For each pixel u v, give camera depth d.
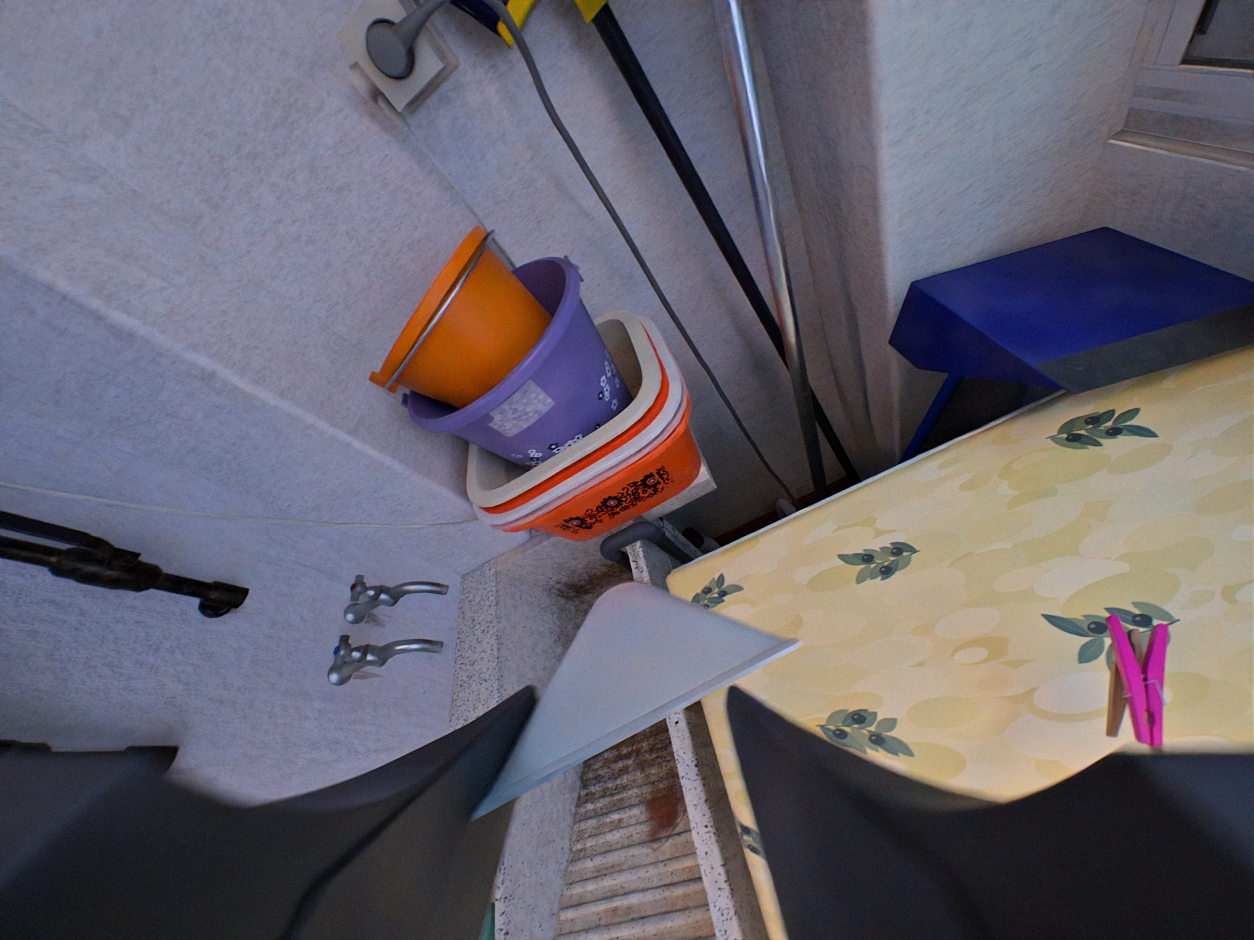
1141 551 0.333
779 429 1.042
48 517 0.429
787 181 0.615
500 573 0.841
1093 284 0.423
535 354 0.429
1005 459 0.412
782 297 0.473
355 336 0.652
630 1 0.448
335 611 0.626
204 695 0.463
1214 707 0.279
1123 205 0.454
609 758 0.734
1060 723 0.310
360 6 0.366
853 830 0.060
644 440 0.518
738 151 0.573
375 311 0.630
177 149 0.460
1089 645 0.322
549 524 0.651
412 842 0.061
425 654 0.719
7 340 0.397
